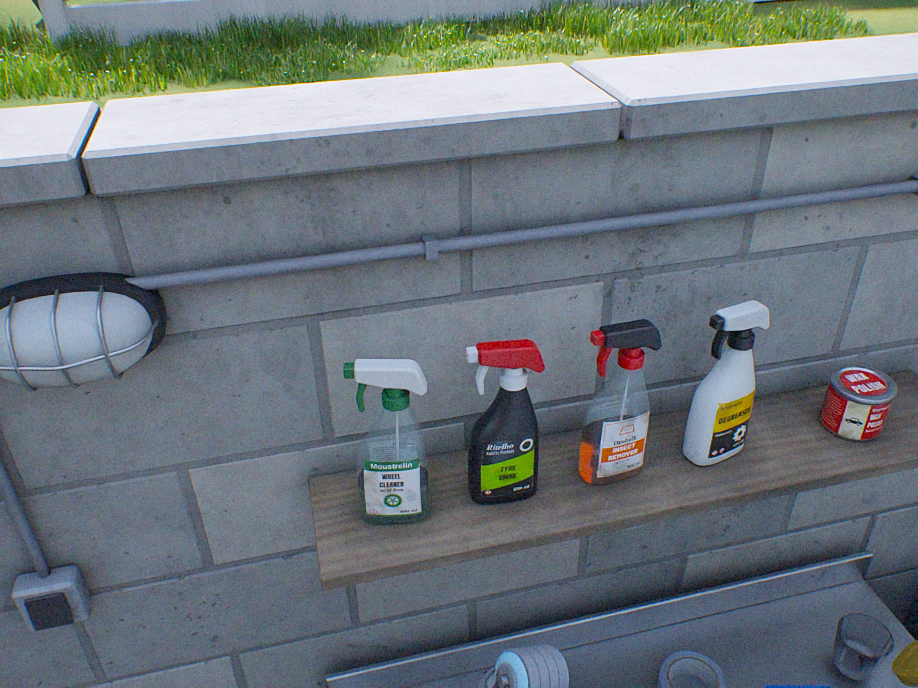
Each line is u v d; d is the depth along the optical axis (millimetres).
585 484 1104
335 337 1019
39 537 1071
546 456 1154
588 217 1017
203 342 978
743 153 1023
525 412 1004
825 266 1158
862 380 1165
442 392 1108
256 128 858
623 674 1390
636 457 1091
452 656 1363
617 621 1427
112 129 864
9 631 1147
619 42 8867
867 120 1044
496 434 1008
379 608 1318
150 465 1055
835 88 975
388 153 879
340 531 1038
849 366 1192
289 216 918
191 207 884
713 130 966
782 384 1267
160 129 861
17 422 973
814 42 1142
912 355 1306
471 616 1391
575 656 1422
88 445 1015
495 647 1379
